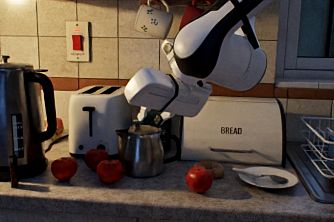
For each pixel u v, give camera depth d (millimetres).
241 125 1105
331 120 1322
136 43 1358
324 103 1314
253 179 960
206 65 602
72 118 1099
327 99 1315
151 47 1354
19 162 946
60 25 1381
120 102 1118
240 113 1133
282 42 1432
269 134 1084
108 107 1083
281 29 1423
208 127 1113
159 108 812
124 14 1344
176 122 1394
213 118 1128
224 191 899
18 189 892
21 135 936
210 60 598
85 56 1379
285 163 1067
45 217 891
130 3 1334
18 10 1390
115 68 1385
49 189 894
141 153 959
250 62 647
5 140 925
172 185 930
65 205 854
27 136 947
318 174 1032
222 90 1350
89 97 1087
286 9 1408
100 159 995
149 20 1064
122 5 1339
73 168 936
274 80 1322
